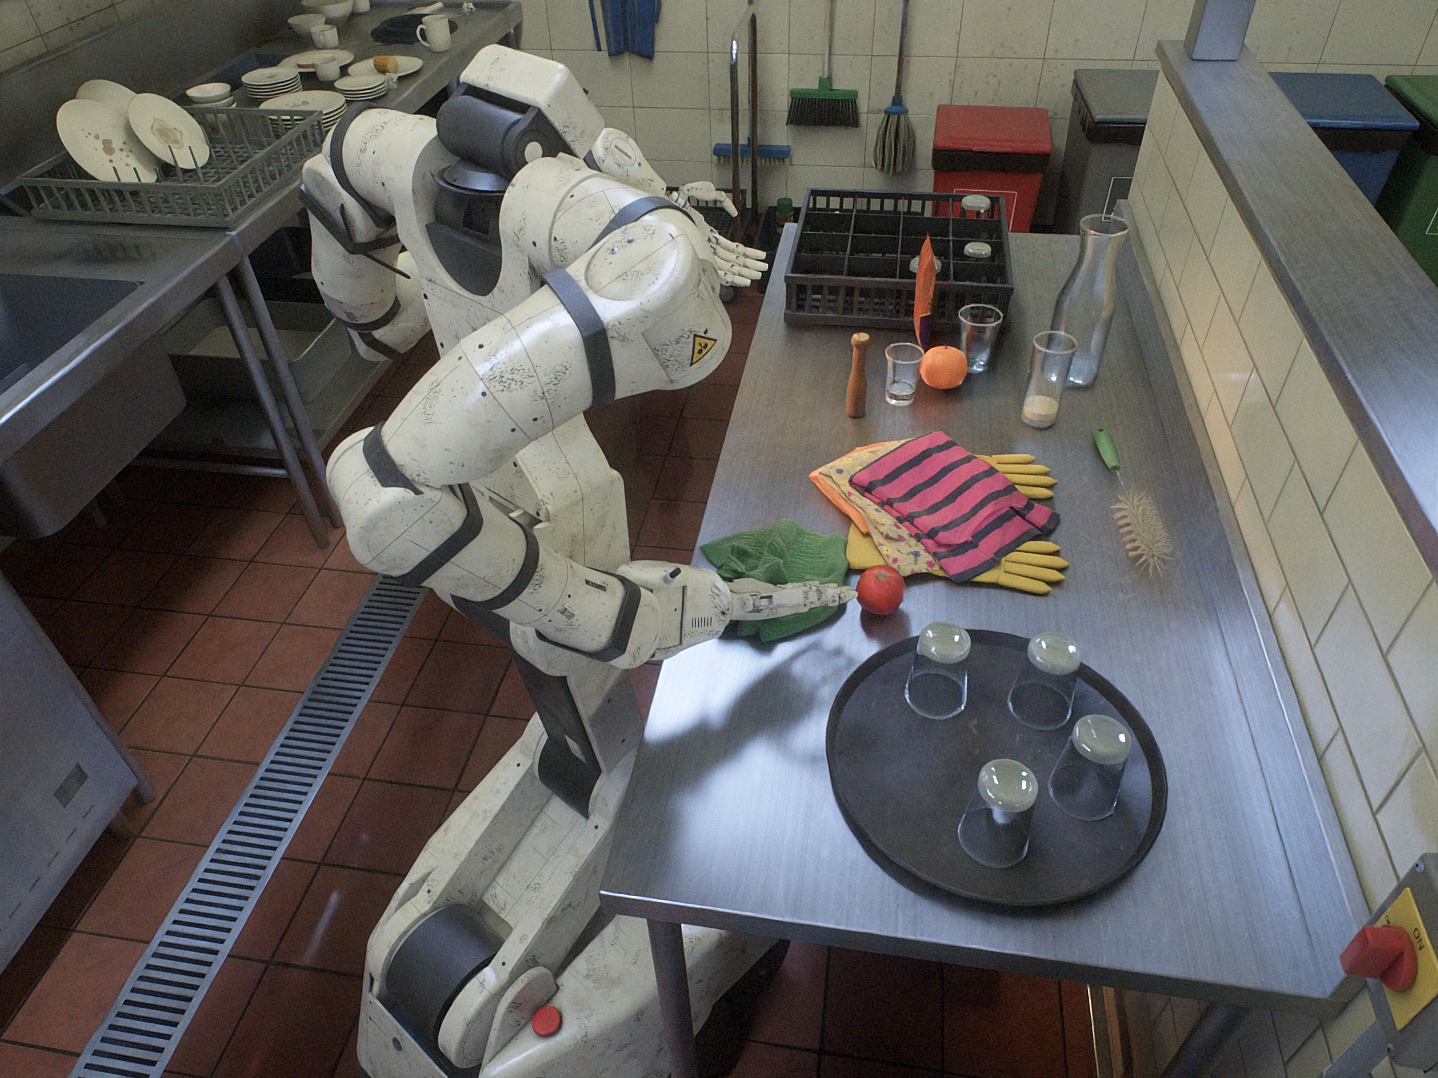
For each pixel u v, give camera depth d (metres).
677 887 0.986
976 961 0.947
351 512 0.741
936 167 3.309
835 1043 1.700
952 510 1.376
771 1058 1.685
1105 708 1.133
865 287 1.855
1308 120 2.985
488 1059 1.334
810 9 3.508
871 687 1.166
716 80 3.721
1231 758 1.082
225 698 2.321
